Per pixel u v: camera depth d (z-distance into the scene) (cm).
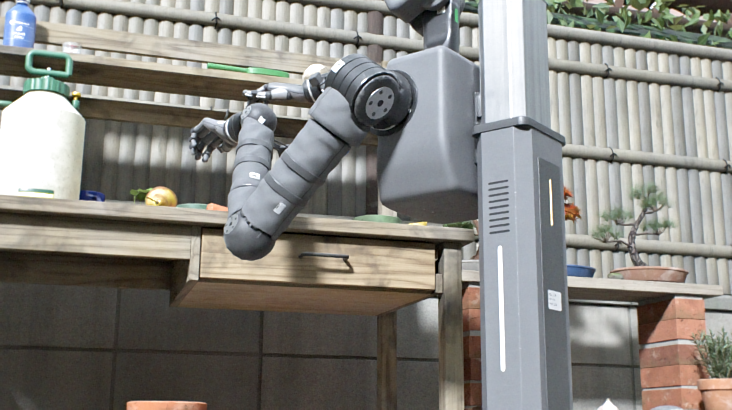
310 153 161.3
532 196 158.1
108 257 238.8
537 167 160.6
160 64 241.9
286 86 222.5
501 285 156.0
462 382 209.0
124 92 275.1
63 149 209.9
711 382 246.3
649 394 274.0
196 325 262.7
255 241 164.4
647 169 321.4
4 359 246.3
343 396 270.2
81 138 216.2
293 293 215.8
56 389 248.3
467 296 248.4
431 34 183.4
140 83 250.5
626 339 300.9
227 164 279.3
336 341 273.2
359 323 276.5
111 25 278.6
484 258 159.1
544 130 164.4
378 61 300.0
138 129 273.8
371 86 158.0
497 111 164.9
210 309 264.8
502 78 165.6
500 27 168.0
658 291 263.7
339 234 208.6
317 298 223.6
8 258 232.8
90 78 247.2
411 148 165.2
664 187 321.7
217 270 199.3
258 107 187.3
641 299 278.7
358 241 210.0
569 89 320.3
